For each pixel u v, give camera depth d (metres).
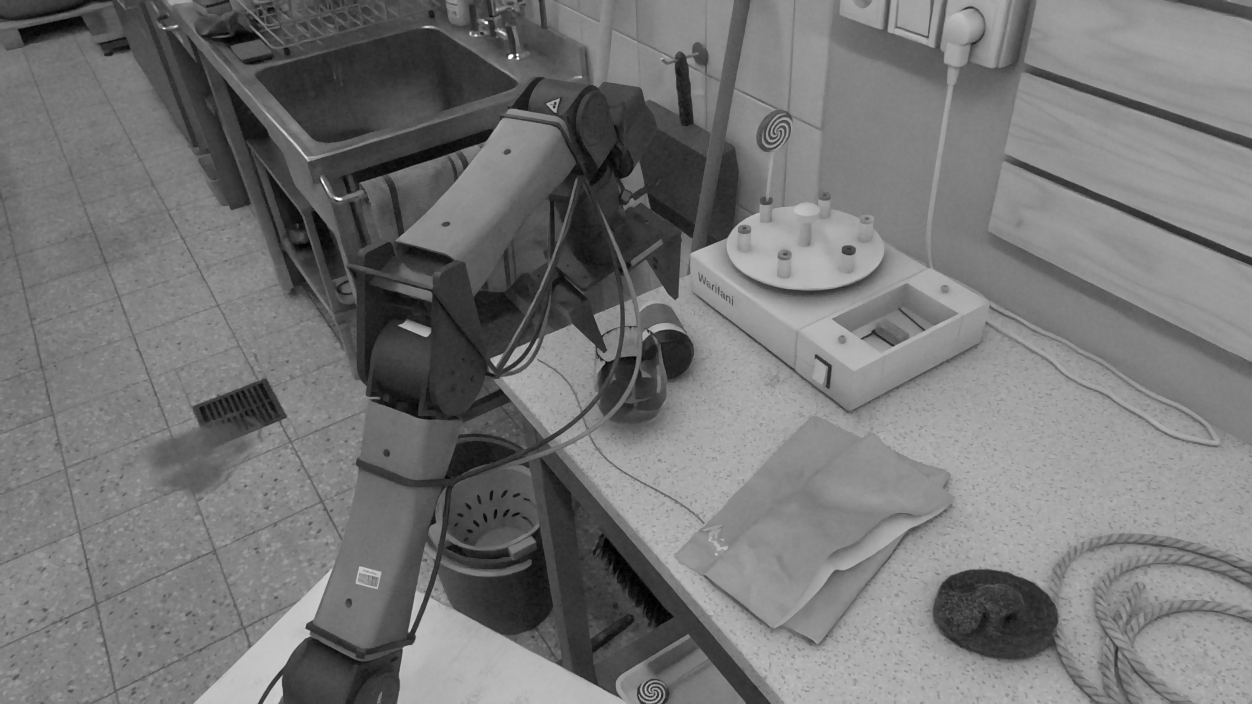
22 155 3.935
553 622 1.932
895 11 1.110
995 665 0.798
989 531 0.909
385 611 0.720
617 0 1.688
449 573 1.837
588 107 0.788
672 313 1.141
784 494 0.957
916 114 1.193
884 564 0.887
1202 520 0.903
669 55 1.611
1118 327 1.058
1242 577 0.842
